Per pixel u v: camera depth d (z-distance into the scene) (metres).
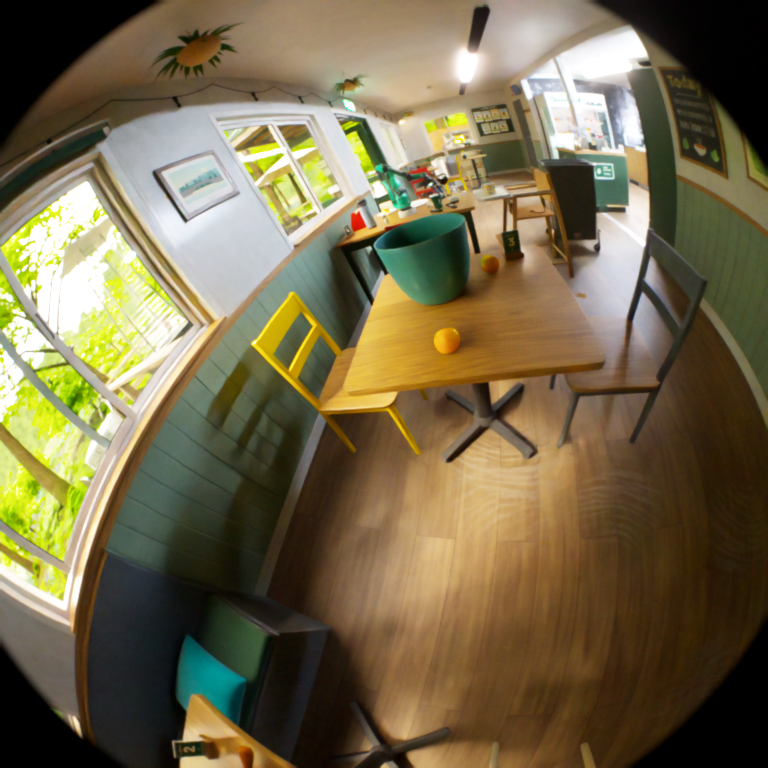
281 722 0.497
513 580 0.827
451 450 1.265
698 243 0.778
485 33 0.764
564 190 1.571
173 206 0.811
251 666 0.540
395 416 1.146
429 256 0.672
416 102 3.877
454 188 1.741
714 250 0.625
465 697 0.562
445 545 1.038
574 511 0.881
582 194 1.502
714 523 0.438
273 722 0.469
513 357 0.592
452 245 0.660
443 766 0.316
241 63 0.684
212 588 0.860
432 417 1.499
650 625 0.398
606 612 0.556
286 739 0.460
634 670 0.302
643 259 0.597
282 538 1.342
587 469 0.956
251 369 1.281
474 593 0.857
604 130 2.255
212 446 1.046
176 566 0.772
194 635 0.666
